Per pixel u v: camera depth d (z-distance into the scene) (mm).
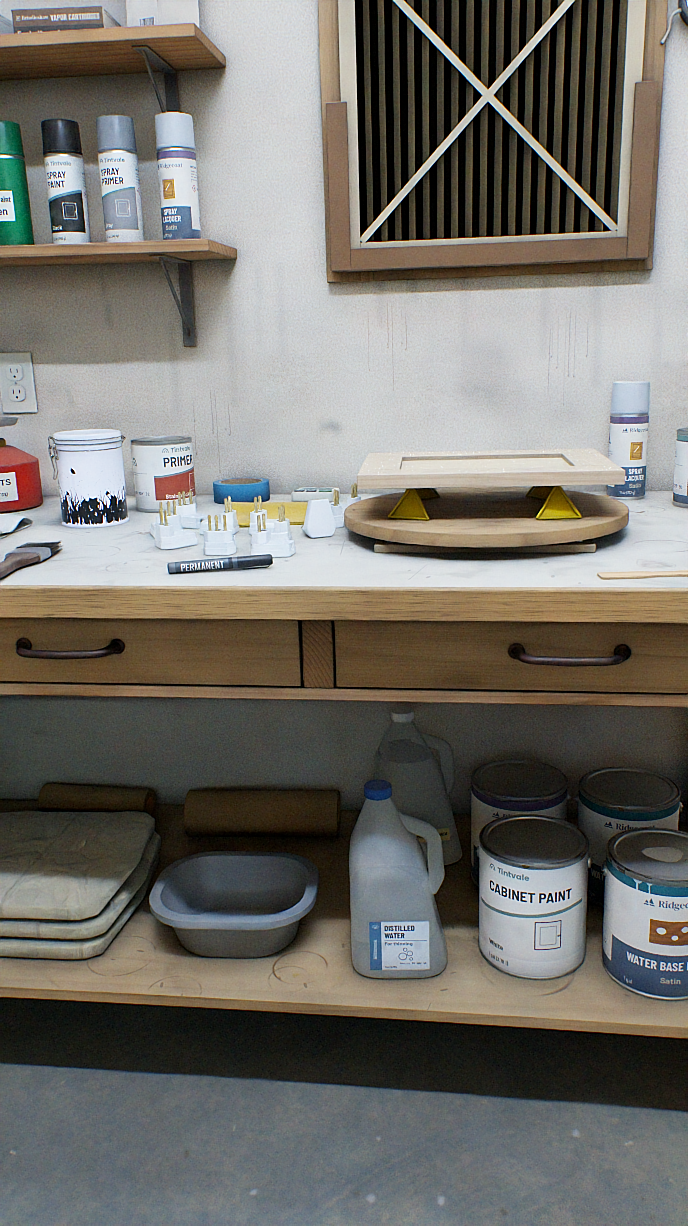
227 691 1323
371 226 1769
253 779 2125
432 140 1729
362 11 1699
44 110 1825
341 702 2053
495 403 1857
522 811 1705
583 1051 1702
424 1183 1450
